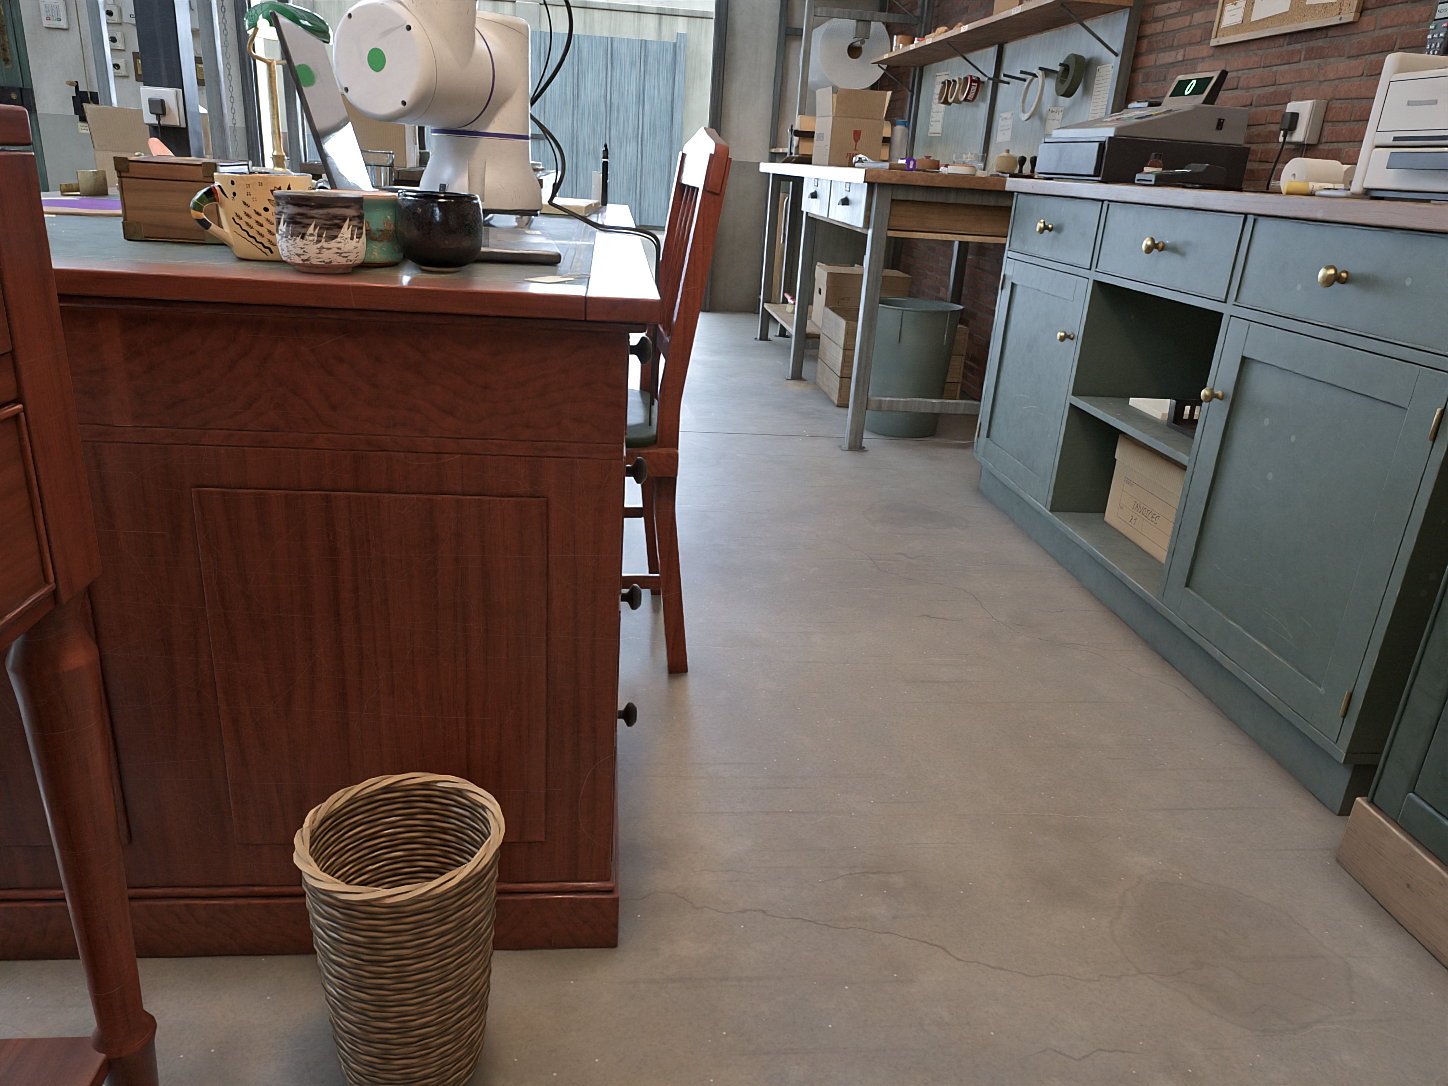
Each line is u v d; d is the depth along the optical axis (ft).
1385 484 4.799
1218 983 4.040
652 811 4.861
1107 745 5.708
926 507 9.580
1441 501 4.556
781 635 6.771
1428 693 4.357
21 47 18.343
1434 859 4.298
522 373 3.200
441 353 3.153
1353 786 5.137
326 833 3.229
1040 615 7.362
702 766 5.249
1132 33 10.043
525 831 3.795
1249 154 8.398
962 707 6.010
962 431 12.540
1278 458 5.602
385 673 3.507
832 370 13.697
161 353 3.071
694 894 4.332
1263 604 5.698
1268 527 5.671
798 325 14.603
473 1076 3.416
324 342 3.107
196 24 18.180
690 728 5.592
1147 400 7.777
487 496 3.323
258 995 3.677
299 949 3.859
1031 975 4.015
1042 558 8.482
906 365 11.709
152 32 8.459
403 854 3.458
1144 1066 3.634
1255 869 4.741
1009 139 13.059
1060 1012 3.846
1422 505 4.581
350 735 3.579
